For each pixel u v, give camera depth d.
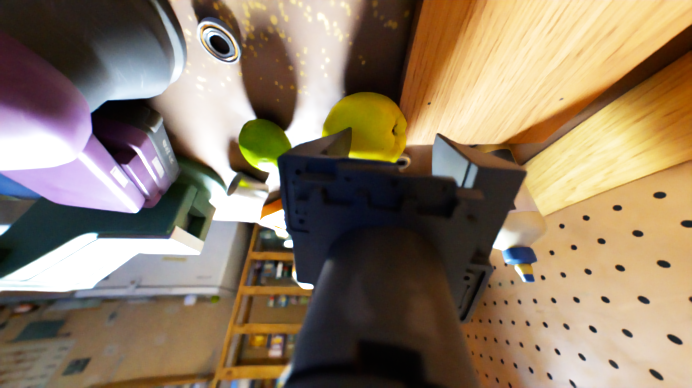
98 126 0.203
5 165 0.135
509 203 0.106
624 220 0.222
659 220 0.204
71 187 0.207
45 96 0.125
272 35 0.189
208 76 0.222
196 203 0.351
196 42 0.197
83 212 0.302
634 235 0.216
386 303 0.062
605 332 0.234
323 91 0.232
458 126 0.246
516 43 0.175
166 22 0.176
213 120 0.271
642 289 0.212
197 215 0.376
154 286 2.157
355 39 0.189
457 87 0.205
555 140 0.291
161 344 2.505
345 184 0.096
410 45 0.181
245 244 2.779
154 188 0.268
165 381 2.204
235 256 2.511
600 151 0.245
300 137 0.292
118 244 0.316
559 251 0.272
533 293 0.302
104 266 0.338
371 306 0.061
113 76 0.162
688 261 0.192
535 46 0.177
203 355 2.479
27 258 0.273
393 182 0.098
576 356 0.257
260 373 2.077
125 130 0.210
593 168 0.250
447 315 0.067
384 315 0.059
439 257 0.097
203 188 0.370
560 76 0.198
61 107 0.131
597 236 0.239
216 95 0.241
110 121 0.208
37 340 2.500
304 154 0.108
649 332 0.210
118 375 2.384
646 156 0.216
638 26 0.172
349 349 0.053
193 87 0.234
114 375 2.384
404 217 0.092
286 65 0.210
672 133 0.206
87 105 0.151
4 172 0.190
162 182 0.277
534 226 0.227
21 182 0.202
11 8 0.126
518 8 0.157
